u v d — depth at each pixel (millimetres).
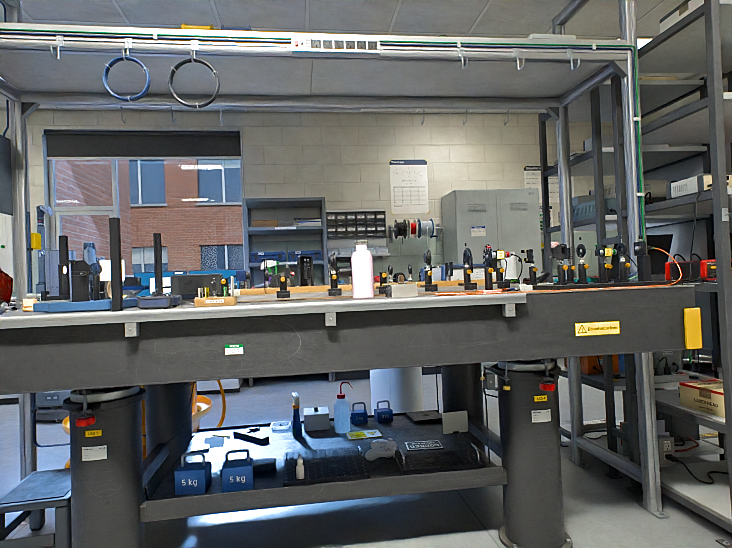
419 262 5252
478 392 2379
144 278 4725
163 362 1358
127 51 1660
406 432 2159
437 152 5305
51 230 4860
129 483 1509
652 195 2475
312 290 1718
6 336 1307
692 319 1563
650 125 1918
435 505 2025
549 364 1667
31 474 1970
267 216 5050
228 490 1611
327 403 3807
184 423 2179
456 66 2011
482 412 2400
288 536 1826
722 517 1681
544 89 2304
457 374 2364
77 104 2148
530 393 1646
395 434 2137
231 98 2209
